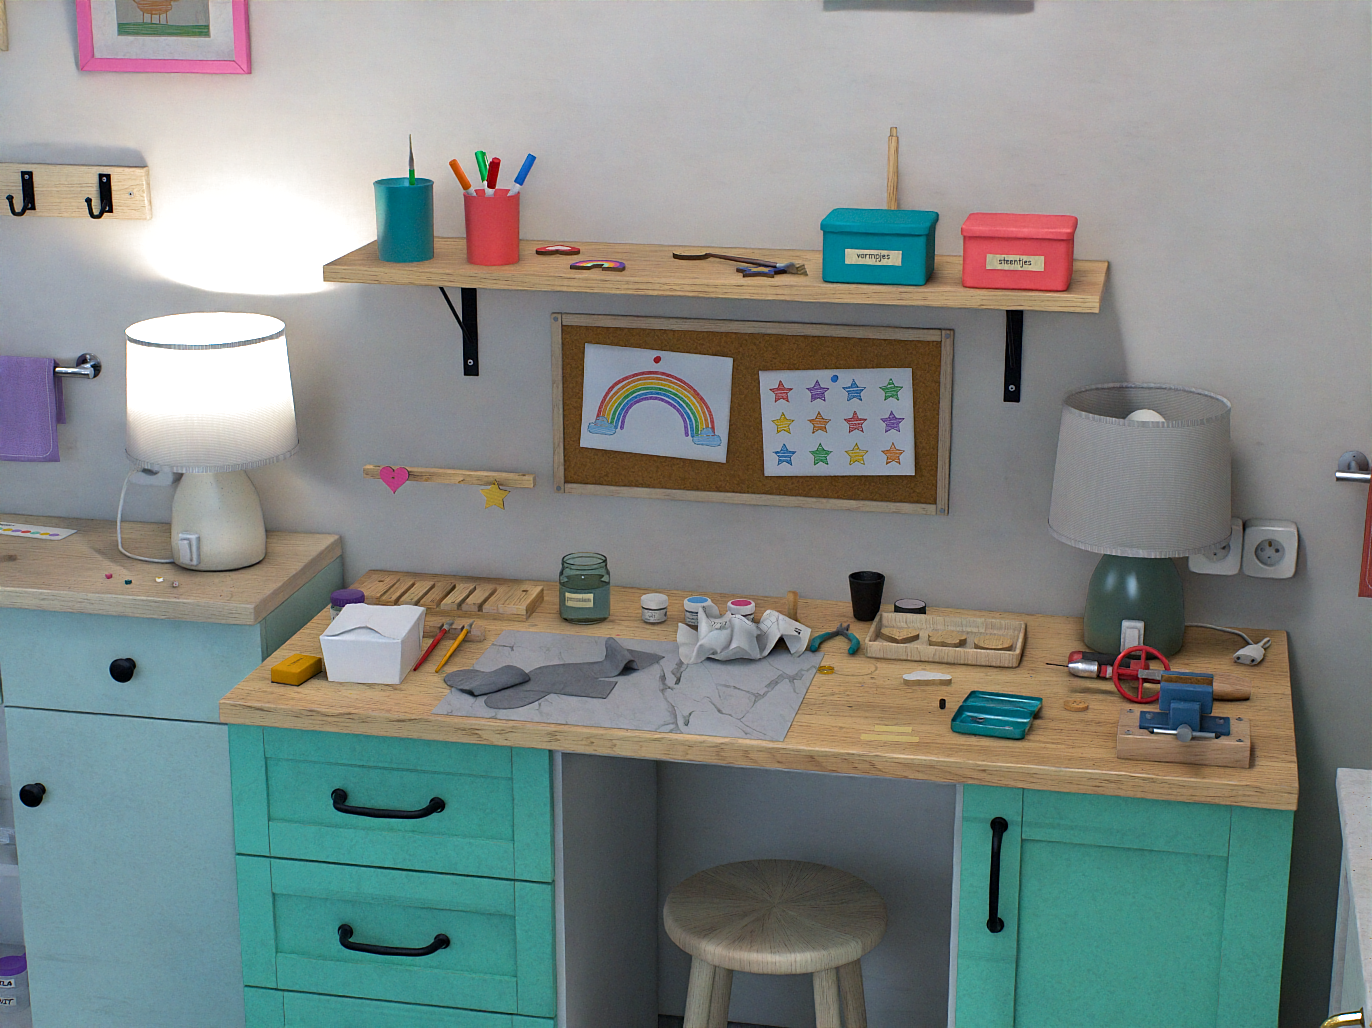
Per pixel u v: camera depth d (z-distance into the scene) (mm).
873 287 2900
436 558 3402
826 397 3200
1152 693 2919
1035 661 3032
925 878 3379
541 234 3232
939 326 3150
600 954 3127
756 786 3395
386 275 3030
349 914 2975
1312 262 3023
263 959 3012
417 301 3298
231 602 3107
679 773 3416
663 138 3158
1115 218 3061
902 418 3186
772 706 2873
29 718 3243
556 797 2879
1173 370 3100
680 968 3505
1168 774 2670
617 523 3327
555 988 2945
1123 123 3025
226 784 3206
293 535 3402
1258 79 2974
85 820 3270
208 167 3308
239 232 3325
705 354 3221
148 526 3446
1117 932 2760
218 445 3131
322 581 3342
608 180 3190
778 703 2883
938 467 3193
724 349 3213
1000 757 2719
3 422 3426
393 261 3064
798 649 3060
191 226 3338
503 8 3155
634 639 3111
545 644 3092
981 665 3013
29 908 3331
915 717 2841
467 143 3218
